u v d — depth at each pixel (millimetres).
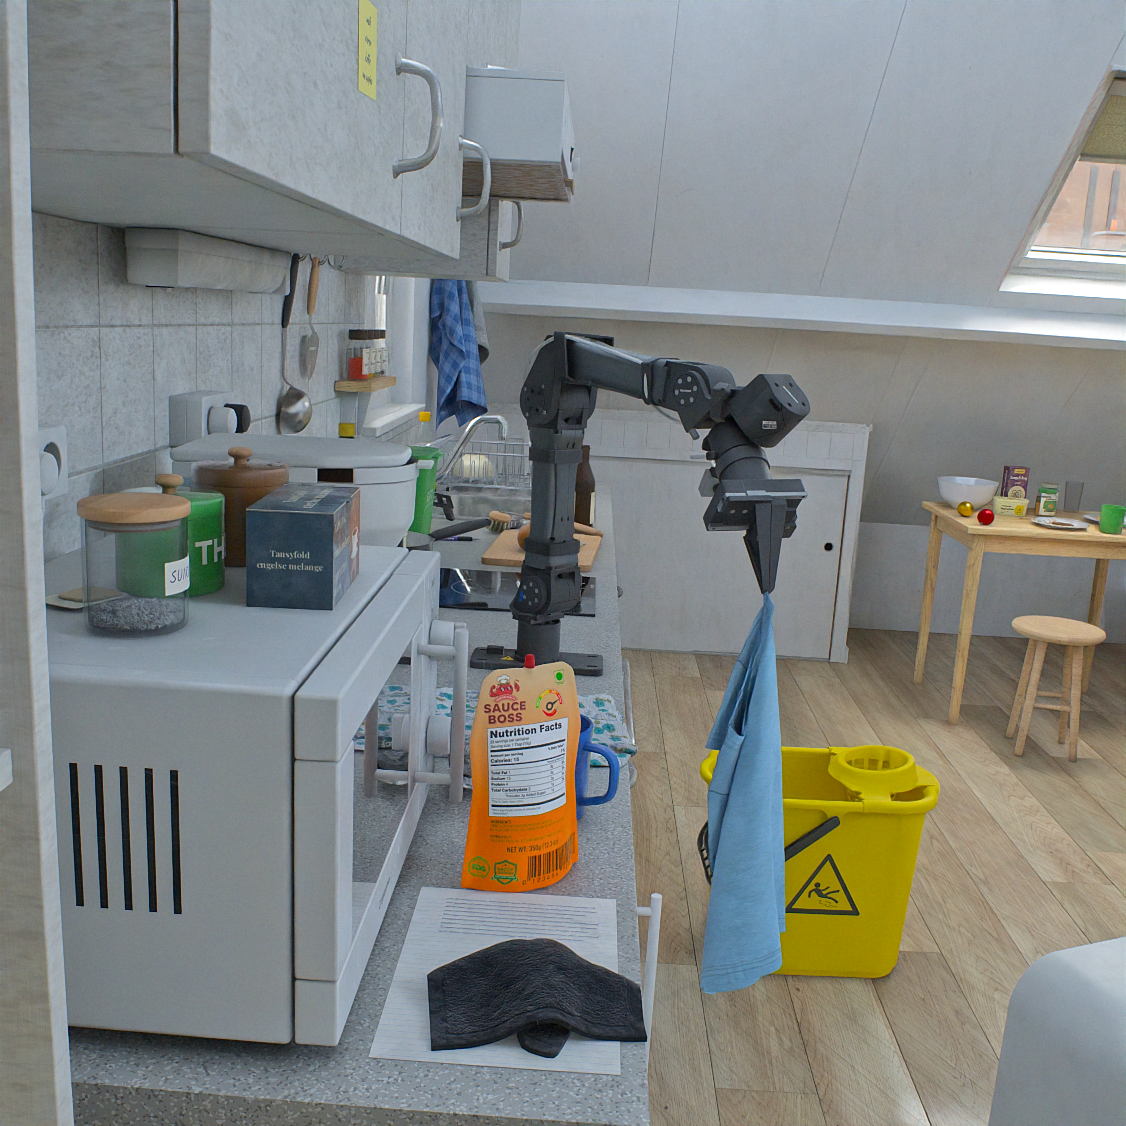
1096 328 3999
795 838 2425
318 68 800
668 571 4904
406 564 1060
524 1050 771
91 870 720
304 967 729
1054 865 3113
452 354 3574
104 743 702
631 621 4956
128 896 723
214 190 778
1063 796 3598
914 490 5161
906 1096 2123
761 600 4938
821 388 4530
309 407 1931
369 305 2961
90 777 707
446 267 2243
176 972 733
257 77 664
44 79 588
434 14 1290
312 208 889
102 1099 714
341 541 903
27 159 514
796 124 3379
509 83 1605
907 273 3914
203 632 800
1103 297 3947
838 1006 2405
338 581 898
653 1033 2281
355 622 855
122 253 1253
